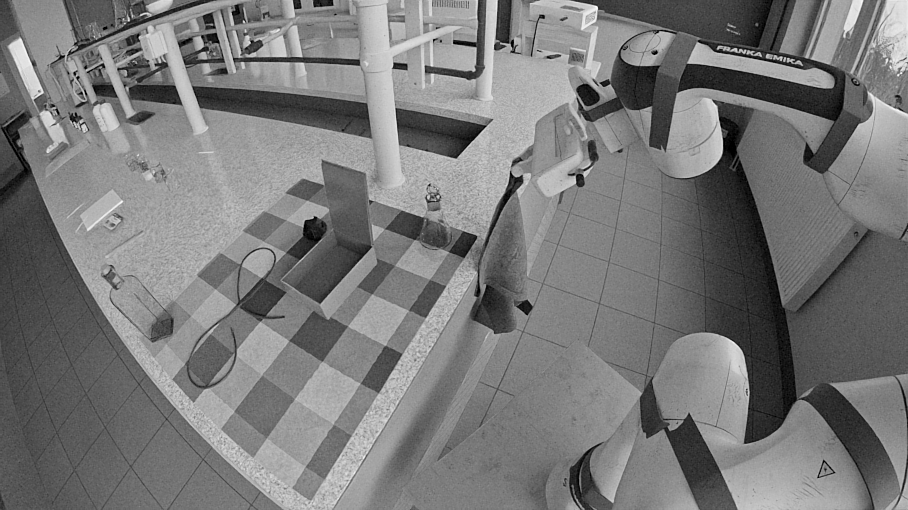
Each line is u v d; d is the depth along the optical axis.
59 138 1.353
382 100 0.657
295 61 1.044
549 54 2.054
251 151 0.955
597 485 0.351
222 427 0.414
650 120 0.316
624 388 0.641
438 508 0.495
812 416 0.165
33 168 1.099
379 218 0.730
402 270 0.633
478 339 1.038
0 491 0.460
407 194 0.791
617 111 0.407
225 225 0.722
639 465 0.246
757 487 0.166
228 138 1.031
